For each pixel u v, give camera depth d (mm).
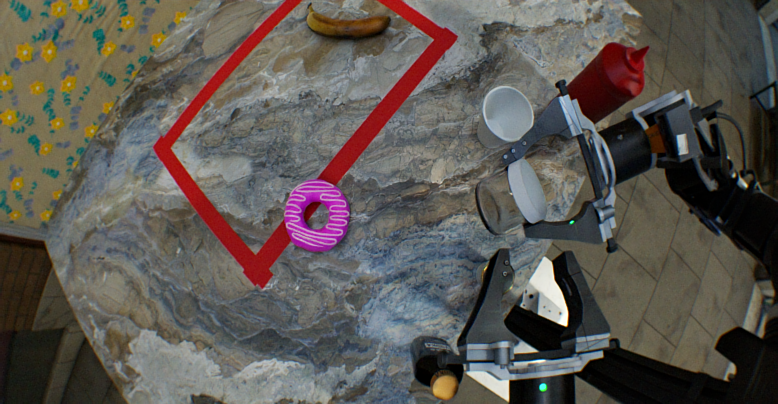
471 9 579
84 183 485
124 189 483
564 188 482
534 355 205
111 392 961
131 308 421
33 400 642
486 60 547
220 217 472
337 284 446
